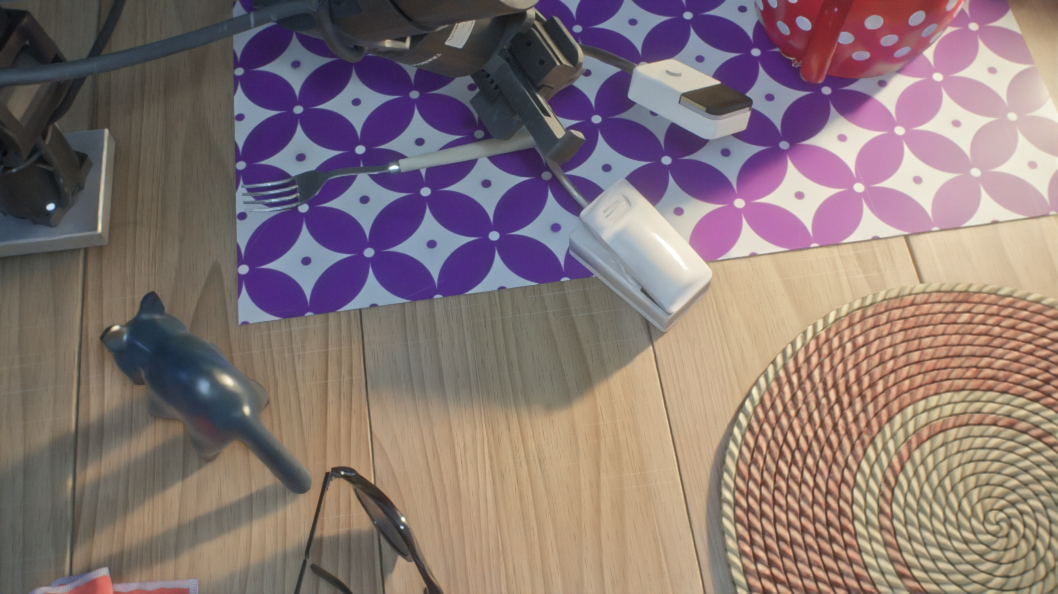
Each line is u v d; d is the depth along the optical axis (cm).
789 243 72.3
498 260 72.1
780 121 76.8
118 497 65.2
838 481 64.4
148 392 68.3
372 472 65.8
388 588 62.5
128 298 71.4
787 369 67.7
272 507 64.8
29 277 72.2
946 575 61.8
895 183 74.3
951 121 76.6
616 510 64.4
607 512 64.4
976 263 71.6
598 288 71.1
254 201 73.6
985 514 63.5
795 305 70.4
